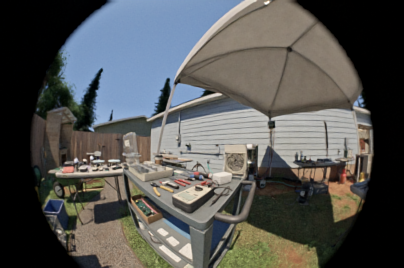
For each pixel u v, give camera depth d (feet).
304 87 3.177
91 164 2.692
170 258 1.267
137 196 2.436
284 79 3.854
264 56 2.778
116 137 13.970
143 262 1.097
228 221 0.673
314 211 2.018
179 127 15.113
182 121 14.980
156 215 1.730
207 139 12.331
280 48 2.105
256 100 5.767
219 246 1.052
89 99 31.363
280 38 1.348
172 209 0.828
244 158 7.864
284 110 5.821
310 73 2.138
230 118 10.667
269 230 2.383
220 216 0.733
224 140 11.078
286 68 3.136
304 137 6.068
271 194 5.624
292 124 6.816
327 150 4.217
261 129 8.748
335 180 2.996
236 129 10.295
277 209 3.695
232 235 1.714
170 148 16.493
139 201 2.327
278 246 1.442
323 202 2.076
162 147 17.891
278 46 2.091
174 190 1.426
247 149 8.144
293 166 6.685
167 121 17.296
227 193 1.340
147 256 1.395
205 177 2.126
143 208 1.971
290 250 0.978
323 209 1.630
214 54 2.874
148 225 1.483
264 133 8.582
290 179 6.408
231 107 10.598
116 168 3.321
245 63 3.260
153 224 1.558
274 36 1.343
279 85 4.393
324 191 2.749
